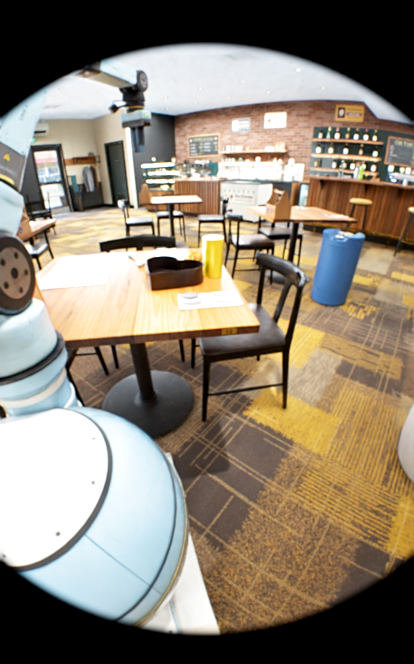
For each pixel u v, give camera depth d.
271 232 3.017
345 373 1.649
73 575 0.297
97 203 9.099
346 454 1.174
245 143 7.296
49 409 0.504
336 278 2.263
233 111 6.996
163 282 0.941
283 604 0.704
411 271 3.330
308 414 1.383
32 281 0.436
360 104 5.107
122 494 0.394
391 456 1.147
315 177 4.424
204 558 0.843
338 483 1.059
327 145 6.073
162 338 0.732
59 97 4.760
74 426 0.455
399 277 3.117
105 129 7.582
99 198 9.081
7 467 0.353
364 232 4.450
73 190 8.185
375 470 1.095
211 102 6.543
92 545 0.327
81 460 0.397
